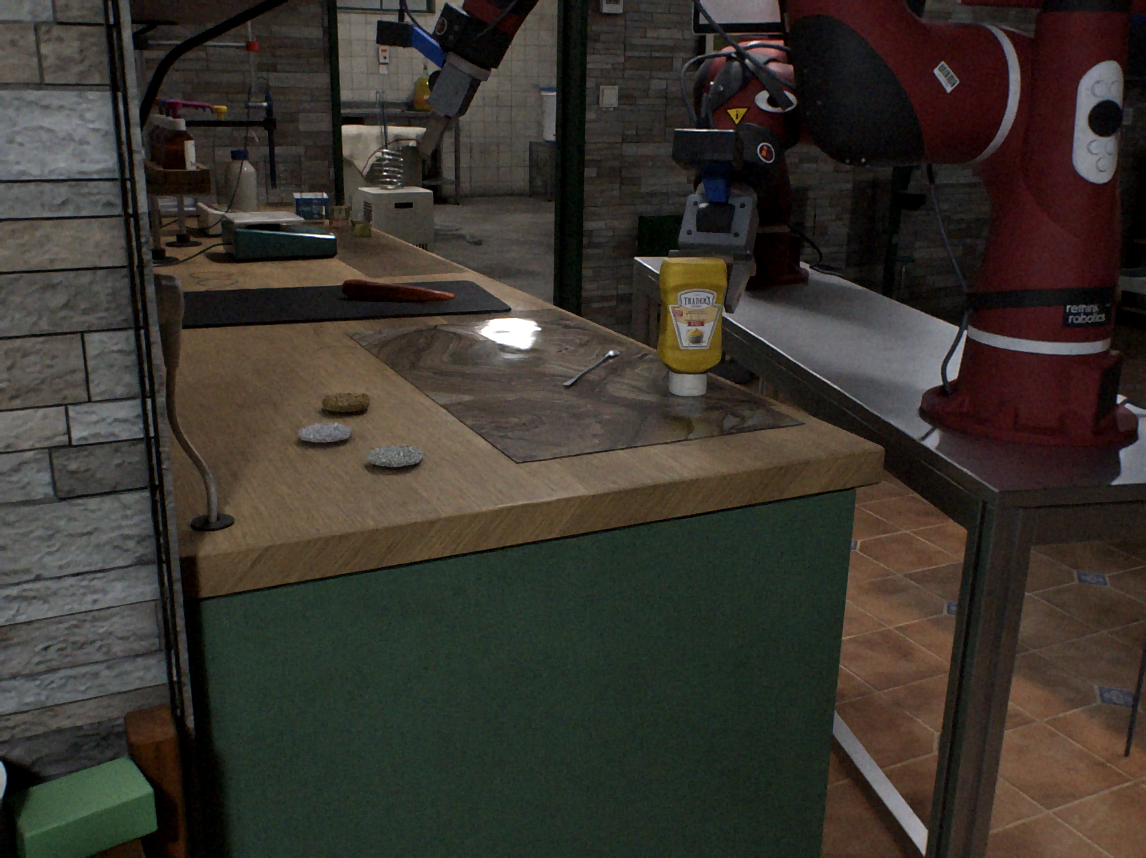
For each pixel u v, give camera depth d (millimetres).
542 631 970
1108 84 1049
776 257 1932
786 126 1293
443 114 1618
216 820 883
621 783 1056
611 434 1104
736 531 1033
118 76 672
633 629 1012
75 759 770
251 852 904
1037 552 3148
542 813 1024
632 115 4614
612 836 1069
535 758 1004
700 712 1075
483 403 1199
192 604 828
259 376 1291
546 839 1034
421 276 1939
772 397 2263
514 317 1629
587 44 4445
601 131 4573
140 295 709
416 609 910
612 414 1170
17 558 721
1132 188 6000
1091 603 2845
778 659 1101
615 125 4593
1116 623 2741
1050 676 2490
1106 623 2741
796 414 1187
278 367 1332
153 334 722
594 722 1022
